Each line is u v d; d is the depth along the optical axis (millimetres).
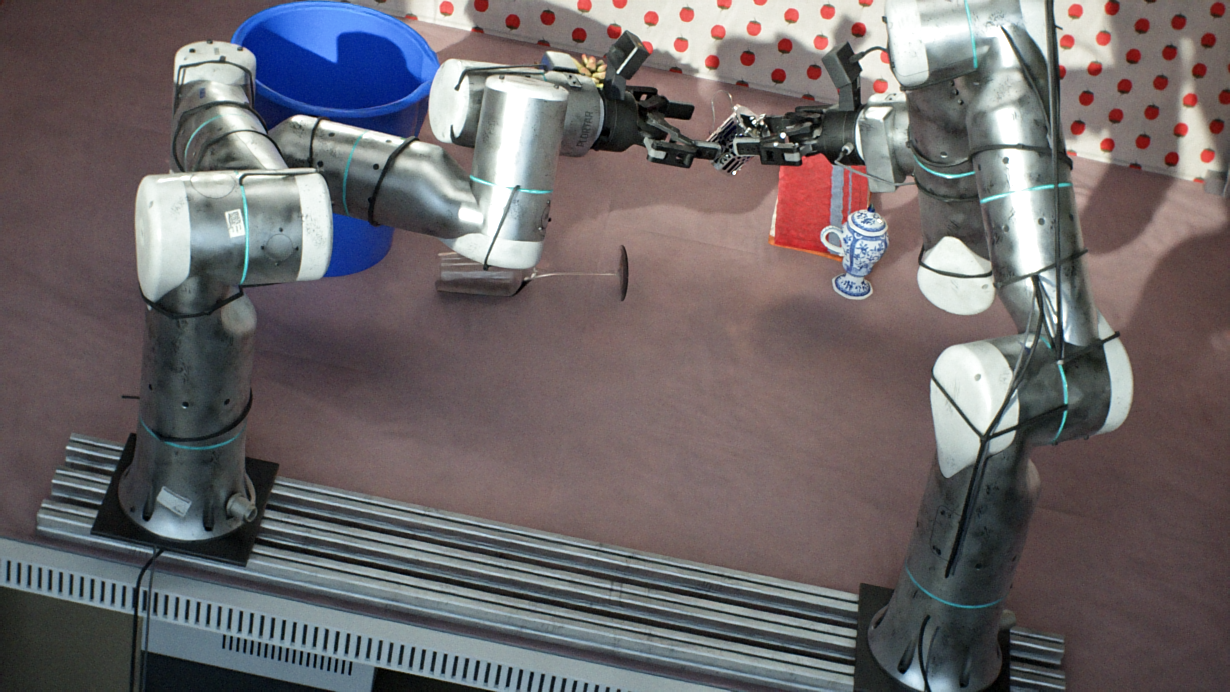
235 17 4066
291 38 3611
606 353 3547
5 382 3302
